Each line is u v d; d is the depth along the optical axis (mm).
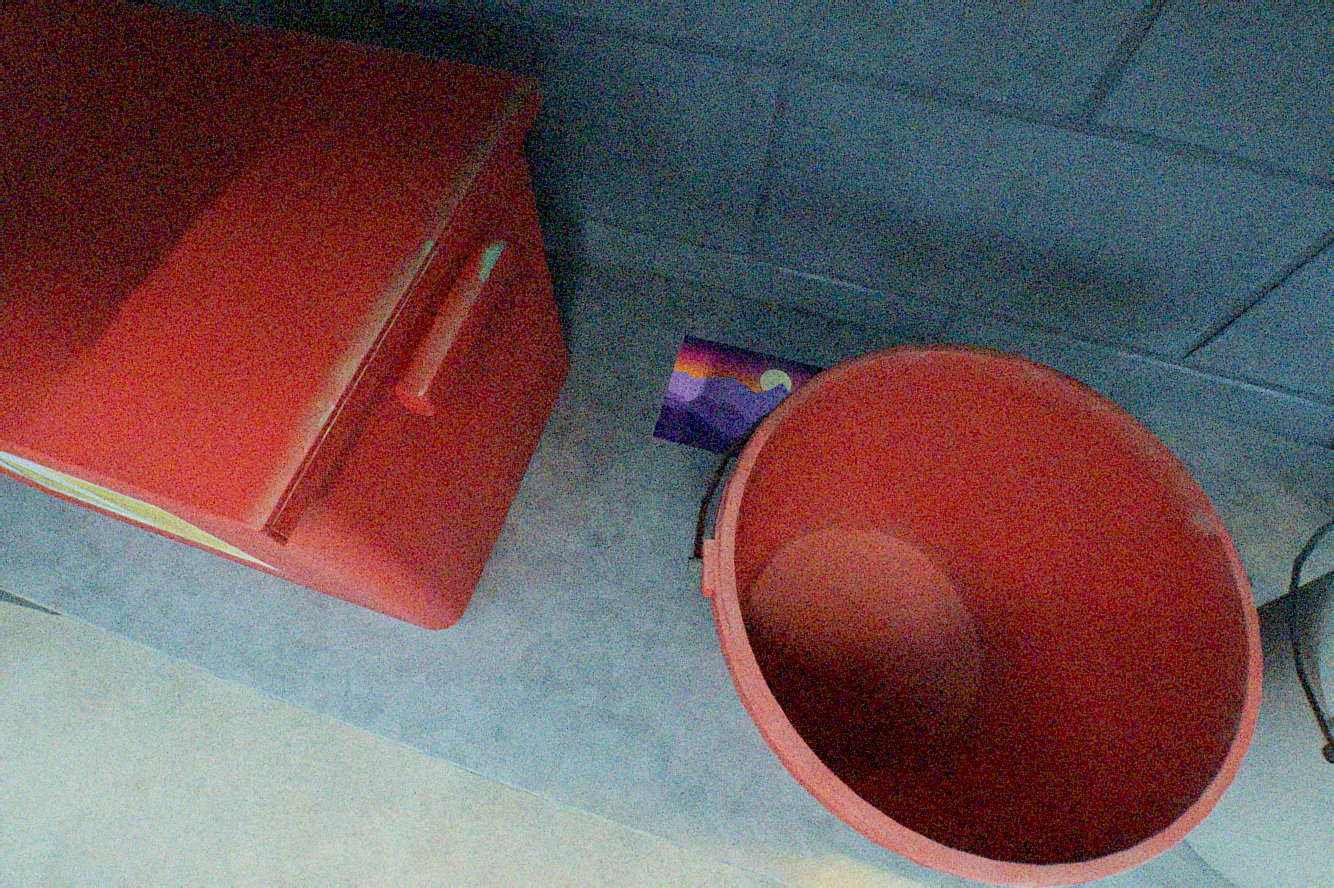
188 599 568
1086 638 432
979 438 456
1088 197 534
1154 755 334
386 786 678
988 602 534
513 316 490
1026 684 475
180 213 353
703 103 569
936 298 689
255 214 352
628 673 544
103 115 390
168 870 639
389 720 525
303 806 668
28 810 660
